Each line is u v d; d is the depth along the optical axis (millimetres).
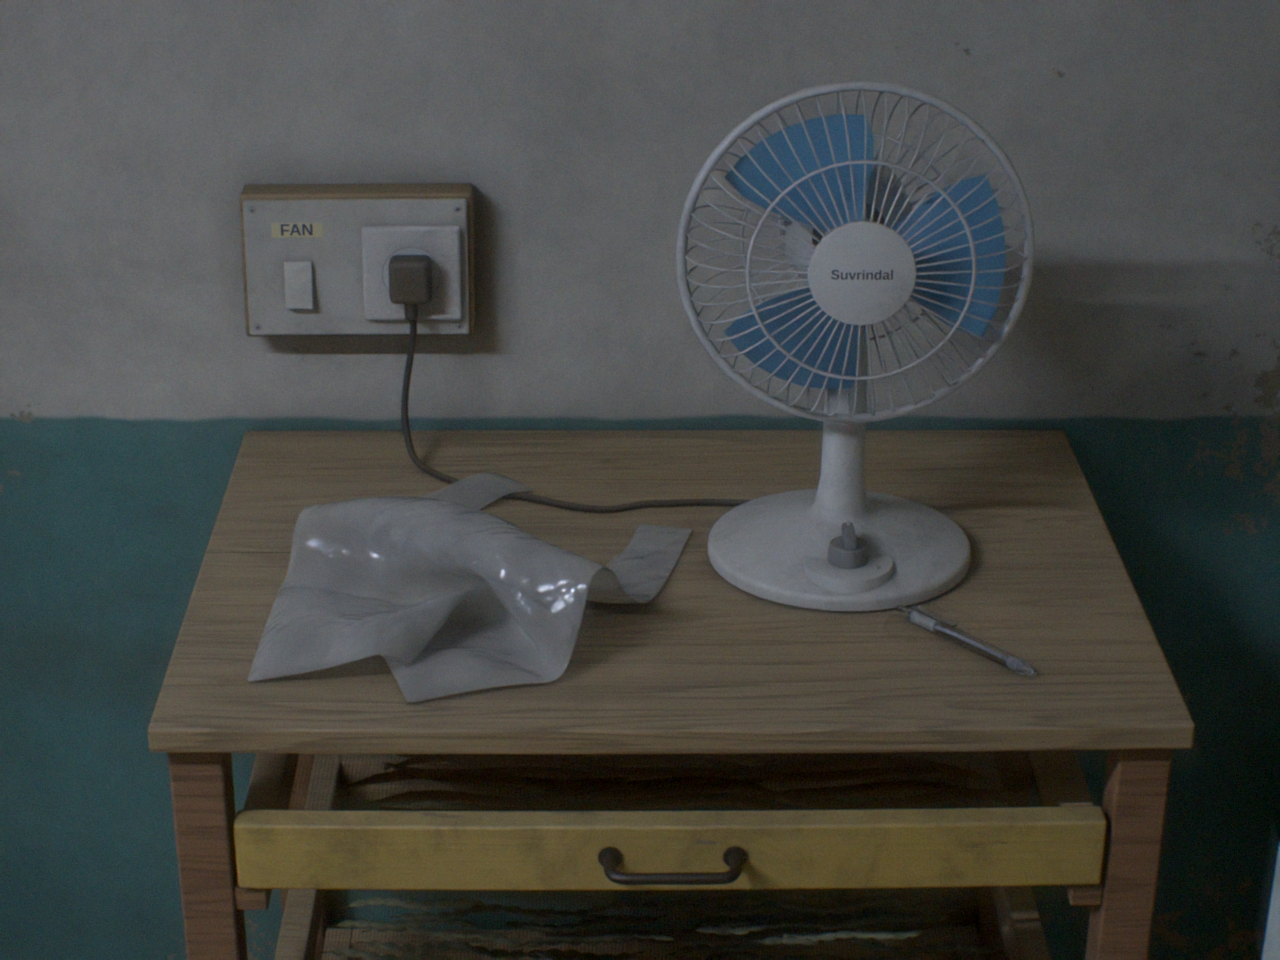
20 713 2363
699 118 2138
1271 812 2423
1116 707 1769
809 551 1944
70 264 2184
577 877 1800
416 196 2126
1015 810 1803
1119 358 2230
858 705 1773
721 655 1844
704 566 1985
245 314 2168
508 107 2133
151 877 2438
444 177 2157
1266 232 2184
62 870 2434
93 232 2172
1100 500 2286
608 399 2241
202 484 2269
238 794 2400
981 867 1801
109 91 2121
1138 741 1749
